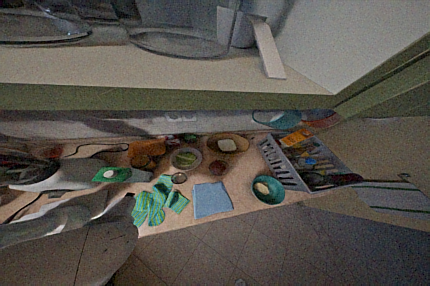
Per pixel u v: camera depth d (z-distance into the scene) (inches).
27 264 3.58
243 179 21.25
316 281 36.08
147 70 2.63
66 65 2.29
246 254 37.92
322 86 3.52
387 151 25.55
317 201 42.60
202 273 33.97
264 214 46.29
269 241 40.93
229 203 18.01
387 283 37.99
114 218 7.35
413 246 46.08
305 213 48.63
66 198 15.93
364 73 2.66
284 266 37.30
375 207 26.61
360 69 2.71
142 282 31.46
